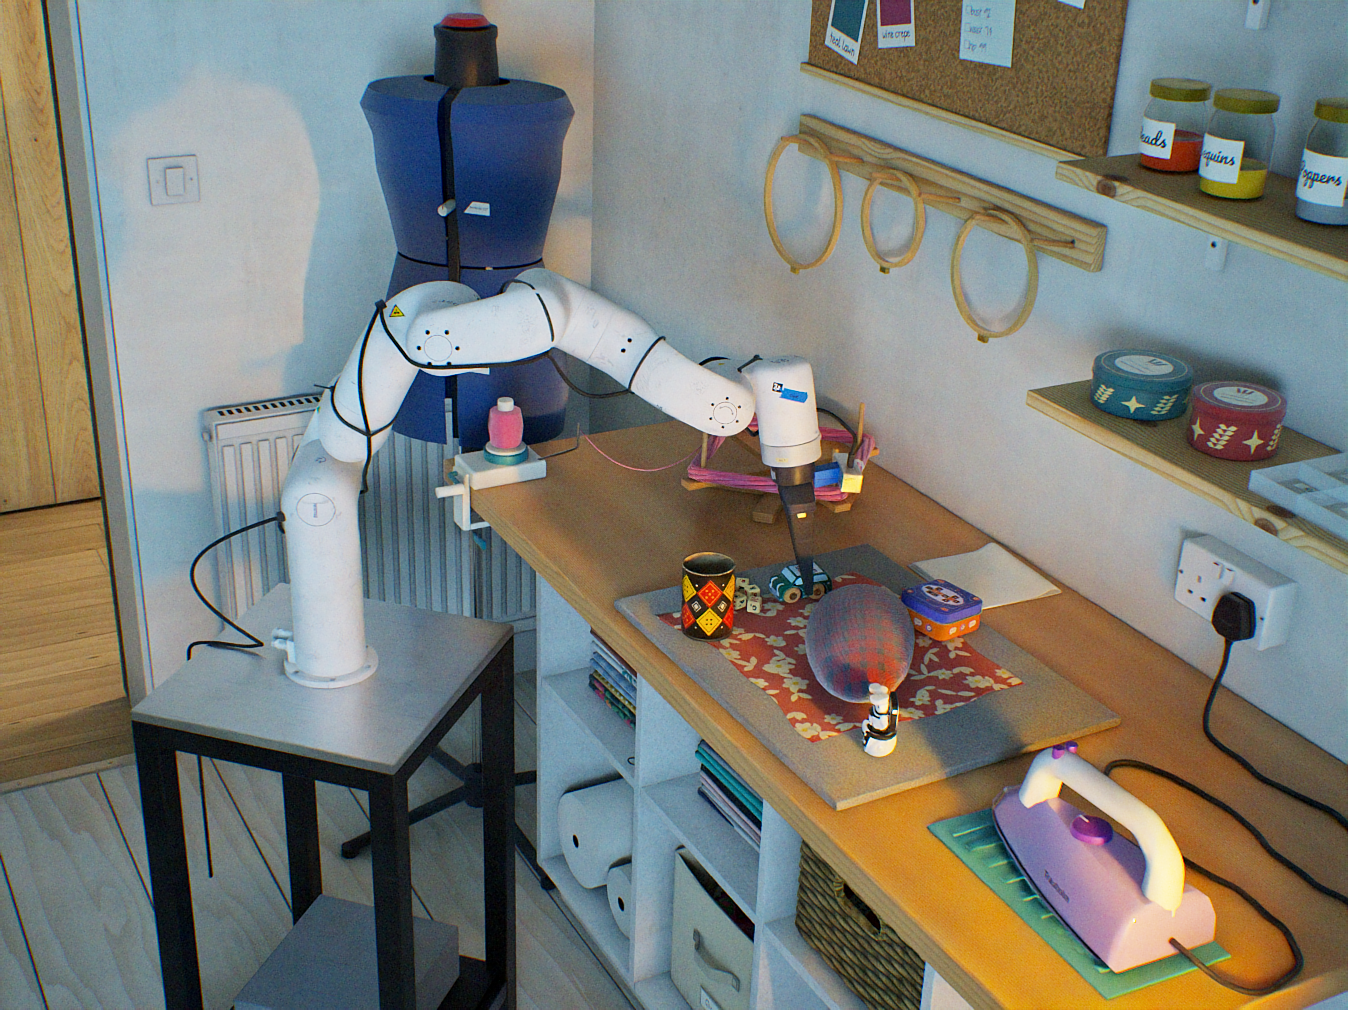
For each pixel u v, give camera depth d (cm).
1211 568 207.9
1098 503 230.2
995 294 241.6
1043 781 175.7
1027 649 221.9
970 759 195.9
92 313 323.5
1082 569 235.6
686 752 266.6
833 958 225.9
